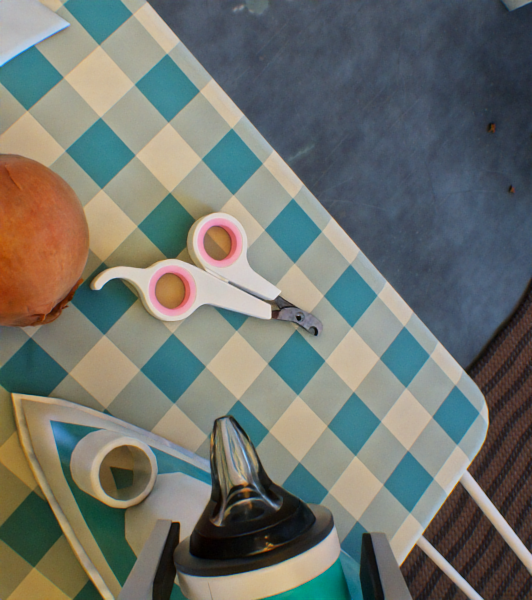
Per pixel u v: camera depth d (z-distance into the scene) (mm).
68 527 414
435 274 1622
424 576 1573
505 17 1724
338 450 491
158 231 449
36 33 424
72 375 426
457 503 1615
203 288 450
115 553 387
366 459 499
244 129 473
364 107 1568
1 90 417
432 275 1619
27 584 413
